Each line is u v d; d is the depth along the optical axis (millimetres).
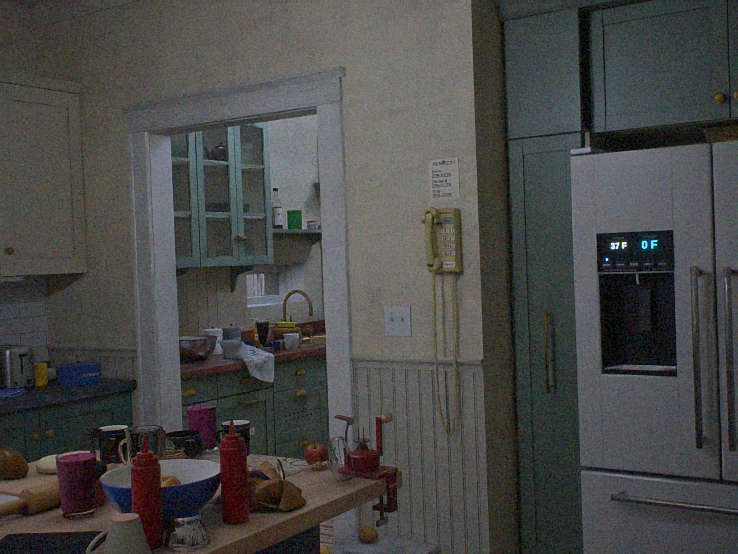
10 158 4051
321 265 6517
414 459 3409
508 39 3376
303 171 6363
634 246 2945
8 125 4046
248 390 4927
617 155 2966
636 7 3192
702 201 2825
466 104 3239
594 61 3281
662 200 2892
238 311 5769
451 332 3307
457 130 3263
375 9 3435
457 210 3250
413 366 3392
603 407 3024
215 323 5573
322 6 3569
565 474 3326
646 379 2942
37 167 4167
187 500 1800
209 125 3948
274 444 5101
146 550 1644
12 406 3681
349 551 3300
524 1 3313
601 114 3274
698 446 2800
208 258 5069
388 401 3463
